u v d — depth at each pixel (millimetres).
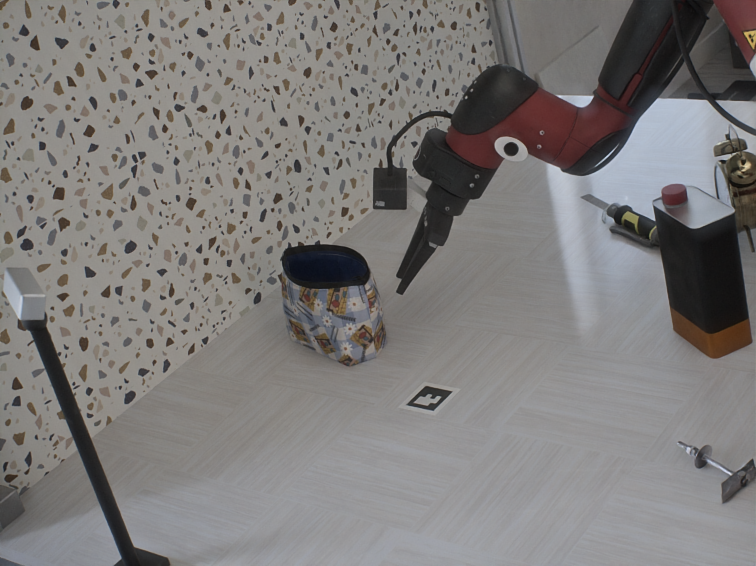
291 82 2223
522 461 1675
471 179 1844
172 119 2021
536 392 1801
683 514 1523
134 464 1863
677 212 1742
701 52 4741
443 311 2047
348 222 2371
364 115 2381
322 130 2295
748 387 1707
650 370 1788
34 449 1869
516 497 1616
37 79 1821
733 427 1642
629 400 1739
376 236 2326
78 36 1870
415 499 1655
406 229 2324
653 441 1653
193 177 2065
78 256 1902
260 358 2044
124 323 1980
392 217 2378
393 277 2179
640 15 1752
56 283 1875
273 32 2179
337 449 1787
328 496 1700
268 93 2182
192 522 1715
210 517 1716
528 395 1799
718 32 4830
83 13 1873
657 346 1835
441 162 1841
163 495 1782
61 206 1871
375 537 1608
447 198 1870
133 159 1967
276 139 2206
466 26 2605
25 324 1480
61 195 1869
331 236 2337
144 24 1962
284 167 2227
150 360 2027
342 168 2345
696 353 1799
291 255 2064
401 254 2245
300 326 2016
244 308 2180
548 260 2115
